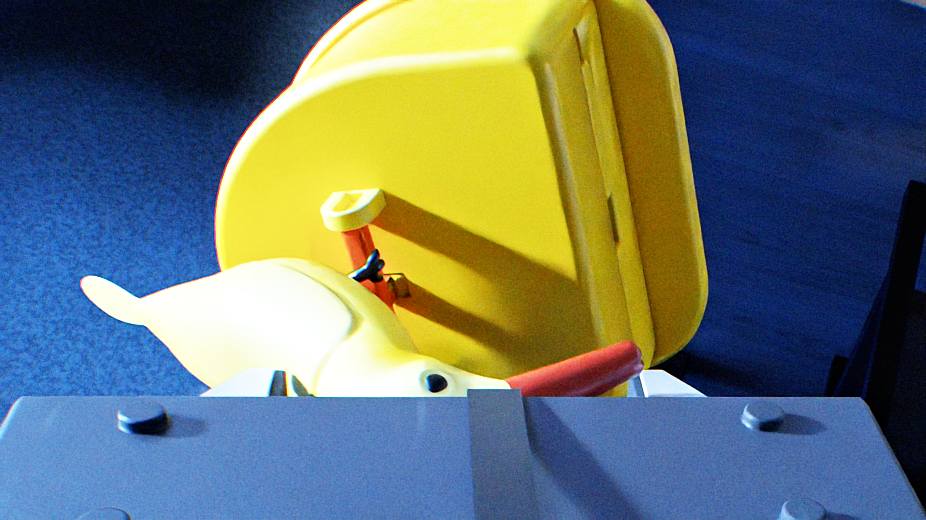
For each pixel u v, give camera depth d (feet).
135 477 0.550
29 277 2.613
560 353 0.910
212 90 2.763
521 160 0.827
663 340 1.050
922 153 5.014
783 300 5.952
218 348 0.813
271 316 0.788
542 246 0.862
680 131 0.945
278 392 0.755
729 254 5.768
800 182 5.294
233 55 2.808
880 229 5.418
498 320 0.901
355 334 0.760
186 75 2.784
